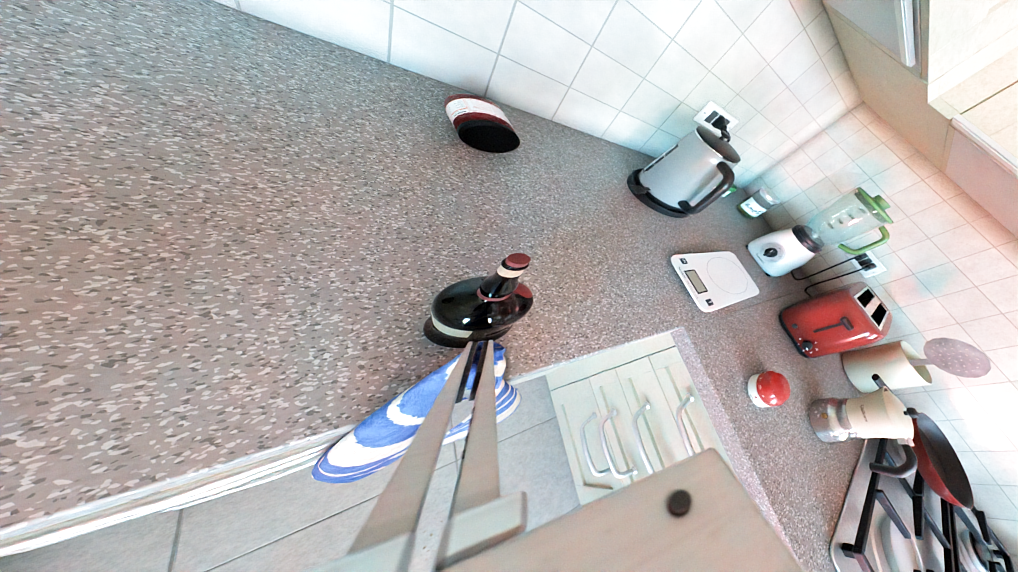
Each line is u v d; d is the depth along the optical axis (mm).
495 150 397
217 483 192
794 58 605
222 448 153
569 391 764
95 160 183
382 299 231
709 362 425
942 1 289
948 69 404
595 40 440
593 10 403
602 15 412
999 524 670
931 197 742
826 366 657
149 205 186
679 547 60
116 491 131
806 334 595
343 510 573
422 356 226
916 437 573
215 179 212
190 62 245
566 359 295
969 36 353
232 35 279
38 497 121
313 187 247
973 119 439
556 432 879
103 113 197
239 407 163
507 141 391
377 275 239
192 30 260
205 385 161
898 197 788
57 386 137
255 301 190
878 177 818
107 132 193
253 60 278
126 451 138
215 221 200
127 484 134
